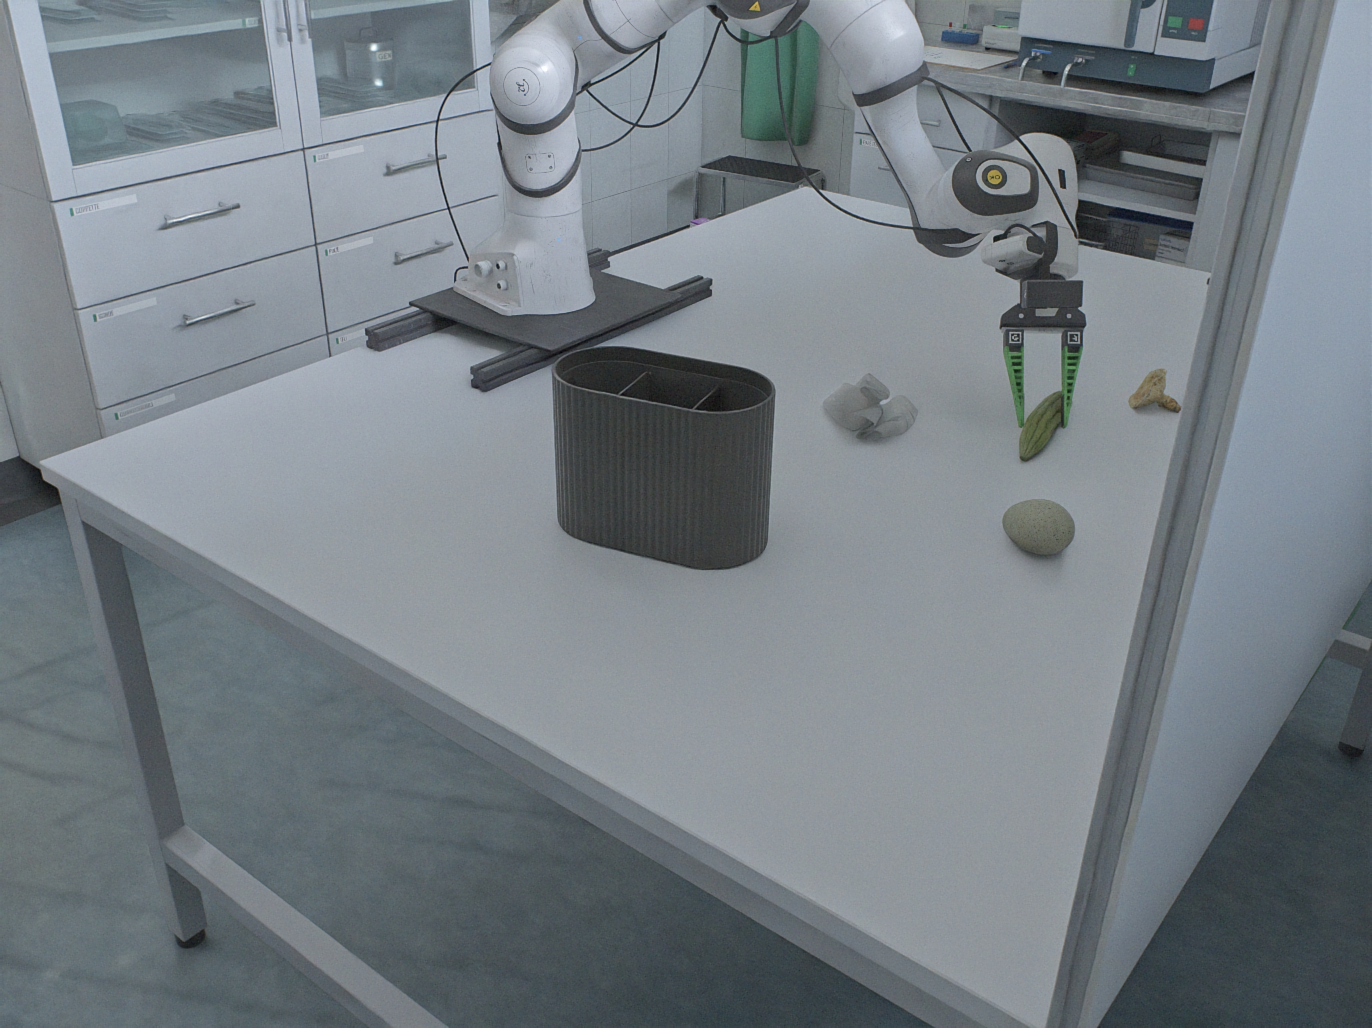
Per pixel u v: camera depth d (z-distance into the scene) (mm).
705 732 1106
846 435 1625
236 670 2503
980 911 932
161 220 2658
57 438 2877
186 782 2219
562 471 1364
